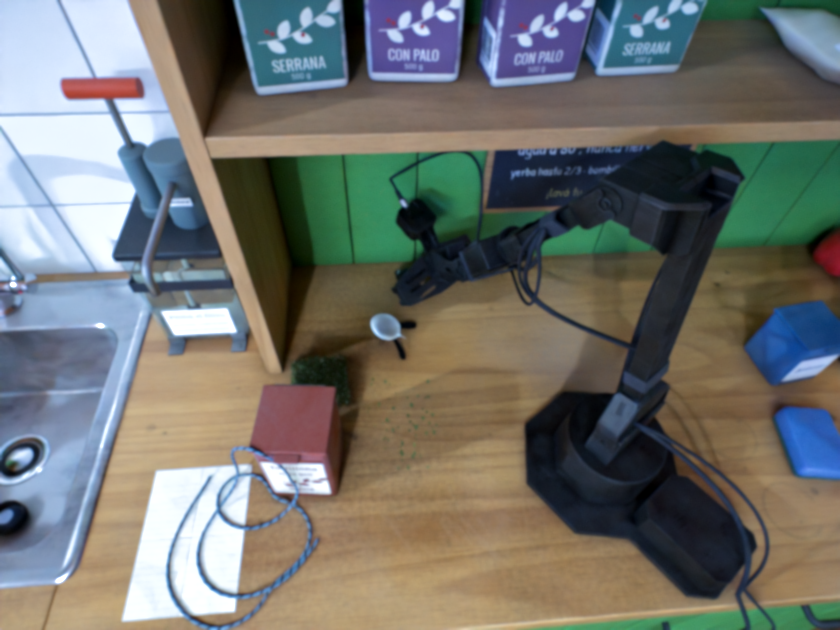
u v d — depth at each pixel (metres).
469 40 0.624
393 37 0.525
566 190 0.856
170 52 0.432
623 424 0.589
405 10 0.505
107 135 0.732
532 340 0.868
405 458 0.740
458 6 0.503
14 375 0.940
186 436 0.752
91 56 0.649
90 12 0.611
